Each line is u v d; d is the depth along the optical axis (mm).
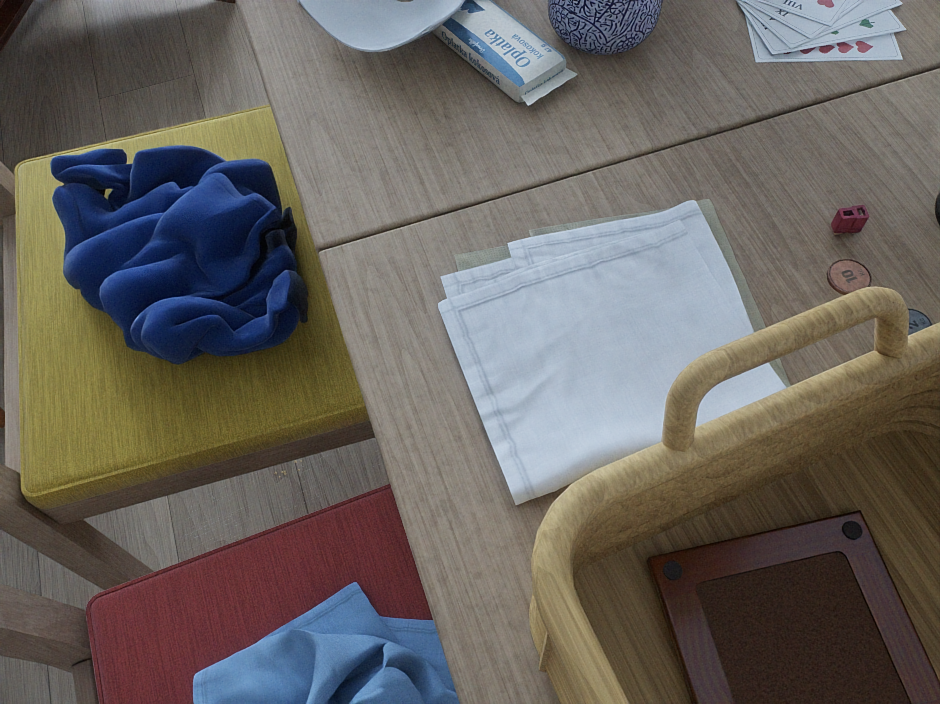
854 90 554
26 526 778
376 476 1225
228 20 1739
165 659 656
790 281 478
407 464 430
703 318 457
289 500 1211
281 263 787
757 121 545
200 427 756
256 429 755
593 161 528
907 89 550
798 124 538
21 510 749
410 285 485
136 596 682
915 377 354
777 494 407
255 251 800
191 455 747
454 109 554
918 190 508
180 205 788
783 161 523
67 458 745
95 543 891
